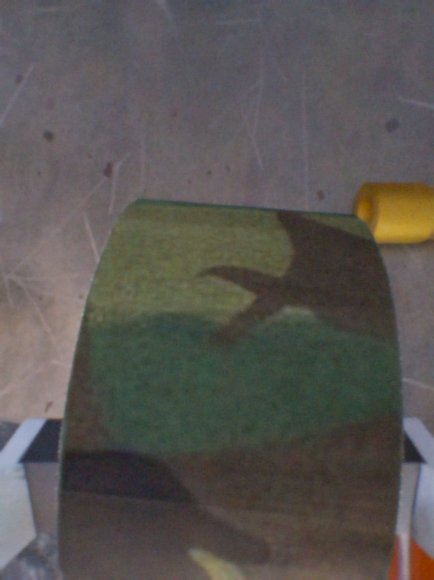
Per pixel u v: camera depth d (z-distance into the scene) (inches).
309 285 3.18
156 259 3.32
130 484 2.80
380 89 7.87
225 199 7.61
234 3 8.27
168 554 2.88
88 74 8.11
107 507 2.82
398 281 7.27
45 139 7.92
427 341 7.09
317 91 7.90
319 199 7.56
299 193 7.59
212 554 2.85
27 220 7.66
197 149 7.79
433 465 3.15
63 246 7.56
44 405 7.11
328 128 7.77
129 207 3.98
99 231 7.59
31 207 7.70
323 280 3.22
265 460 2.76
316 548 2.78
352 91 7.88
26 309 7.39
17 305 7.41
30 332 7.32
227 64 8.06
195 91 7.98
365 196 6.78
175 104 7.95
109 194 7.70
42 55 8.21
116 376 2.88
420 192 6.39
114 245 3.42
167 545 2.86
